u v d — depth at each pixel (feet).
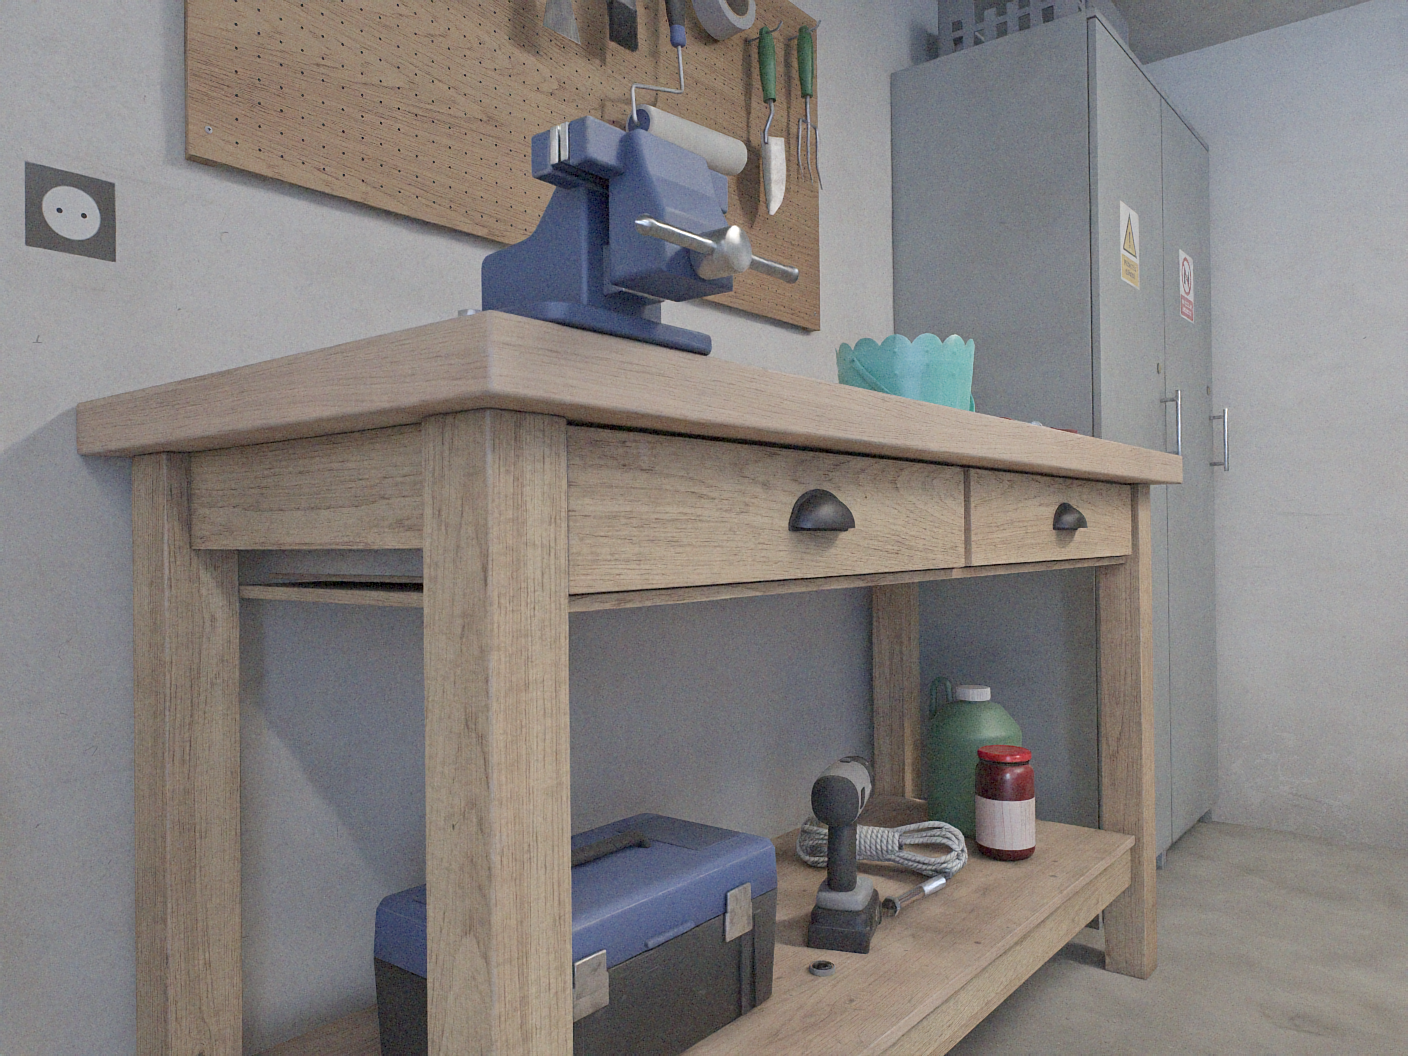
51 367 3.135
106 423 3.026
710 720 5.654
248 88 3.561
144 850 3.132
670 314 5.434
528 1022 2.186
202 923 3.115
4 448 3.035
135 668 3.169
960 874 5.138
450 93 4.239
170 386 2.768
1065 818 6.607
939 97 7.146
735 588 2.920
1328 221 8.352
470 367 1.978
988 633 6.929
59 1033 3.127
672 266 2.093
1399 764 8.058
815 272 6.431
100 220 3.249
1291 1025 5.201
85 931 3.188
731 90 5.765
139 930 3.154
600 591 2.428
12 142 3.062
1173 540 7.766
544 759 2.232
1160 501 7.499
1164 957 6.050
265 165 3.606
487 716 2.124
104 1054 3.225
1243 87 8.739
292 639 3.738
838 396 2.934
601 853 3.504
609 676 5.033
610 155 2.097
